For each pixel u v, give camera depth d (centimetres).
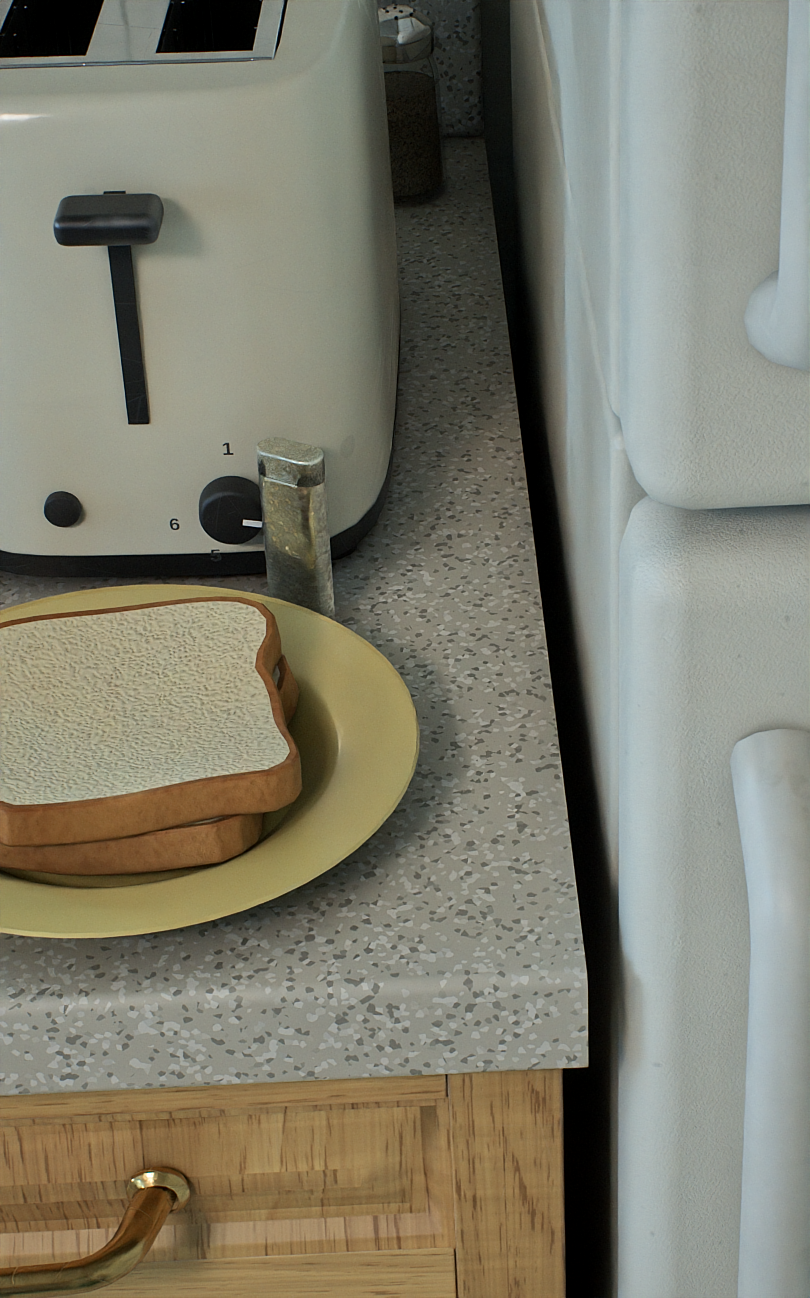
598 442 80.3
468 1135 86.9
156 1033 79.6
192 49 100.6
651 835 76.0
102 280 90.3
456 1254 90.0
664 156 64.2
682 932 77.6
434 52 127.1
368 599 96.2
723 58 62.5
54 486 94.7
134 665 87.6
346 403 94.6
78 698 86.3
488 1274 90.6
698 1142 82.3
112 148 88.1
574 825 103.5
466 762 87.9
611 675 80.6
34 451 94.0
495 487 102.3
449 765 87.8
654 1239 85.0
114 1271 84.7
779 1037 72.8
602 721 84.7
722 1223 84.4
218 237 89.5
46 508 94.7
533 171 109.4
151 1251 89.7
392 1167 88.4
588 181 79.0
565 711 105.8
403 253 119.5
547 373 106.5
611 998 88.0
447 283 116.9
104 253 89.8
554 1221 89.2
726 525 72.0
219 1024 79.5
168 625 88.9
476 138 129.7
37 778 82.0
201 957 80.3
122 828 80.9
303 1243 89.7
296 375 92.6
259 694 85.7
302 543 92.4
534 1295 91.2
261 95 88.0
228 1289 90.6
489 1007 79.4
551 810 85.6
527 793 86.3
